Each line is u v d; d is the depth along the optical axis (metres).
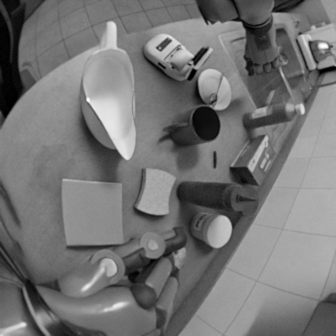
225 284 0.378
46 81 0.193
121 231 0.270
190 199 0.362
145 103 0.359
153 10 1.235
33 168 0.175
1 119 0.219
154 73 0.377
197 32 0.479
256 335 0.240
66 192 0.207
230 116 0.559
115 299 0.064
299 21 1.222
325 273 0.299
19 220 0.118
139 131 0.347
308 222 0.428
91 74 0.237
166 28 0.400
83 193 0.230
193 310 0.330
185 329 0.290
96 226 0.238
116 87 0.283
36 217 0.163
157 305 0.089
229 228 0.412
